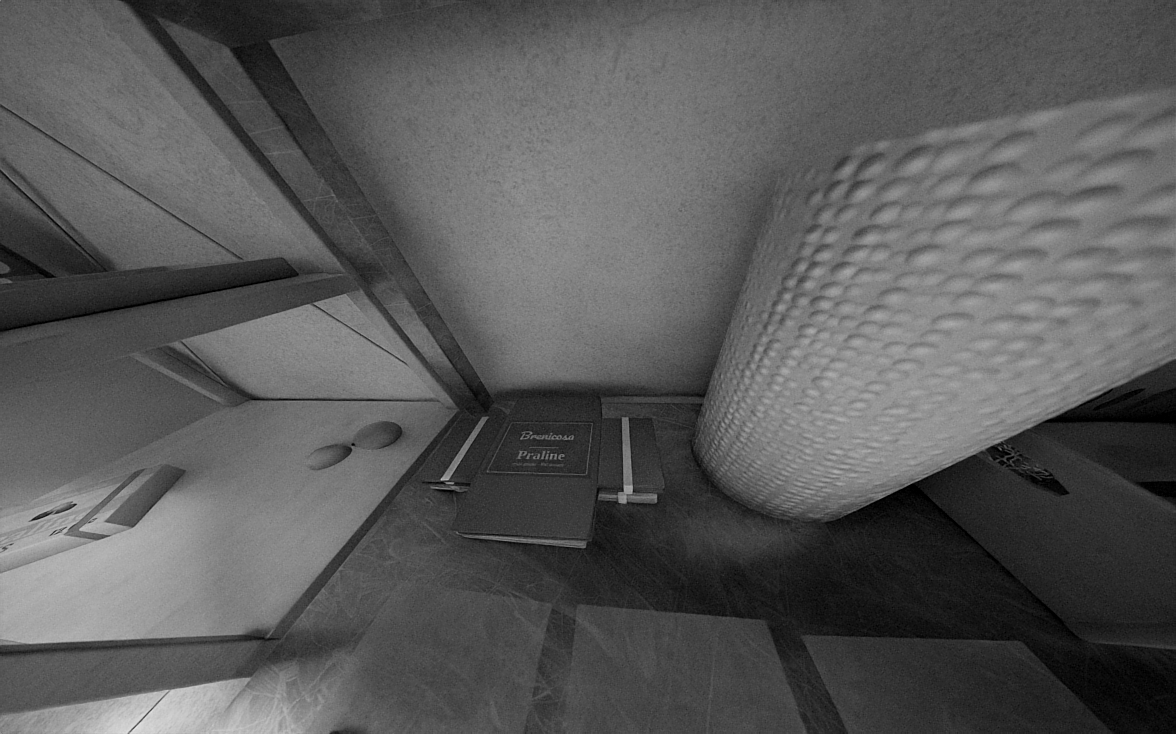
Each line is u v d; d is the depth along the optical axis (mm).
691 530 285
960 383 125
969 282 102
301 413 577
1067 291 92
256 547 327
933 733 168
